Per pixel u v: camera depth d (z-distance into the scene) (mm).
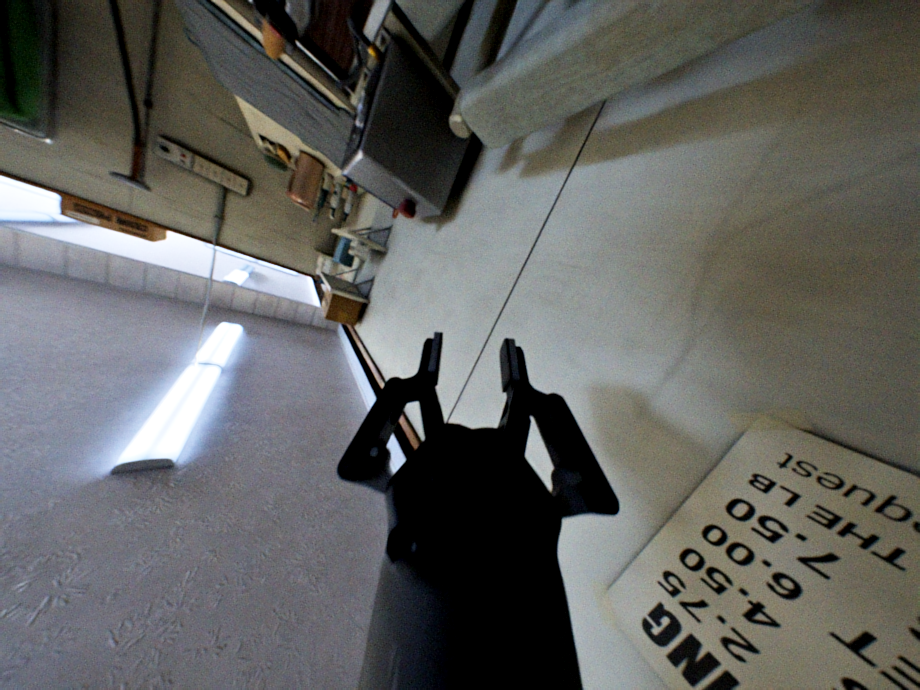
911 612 142
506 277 455
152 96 1331
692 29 185
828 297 185
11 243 2421
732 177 240
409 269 812
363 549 1384
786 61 226
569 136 404
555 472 113
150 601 923
